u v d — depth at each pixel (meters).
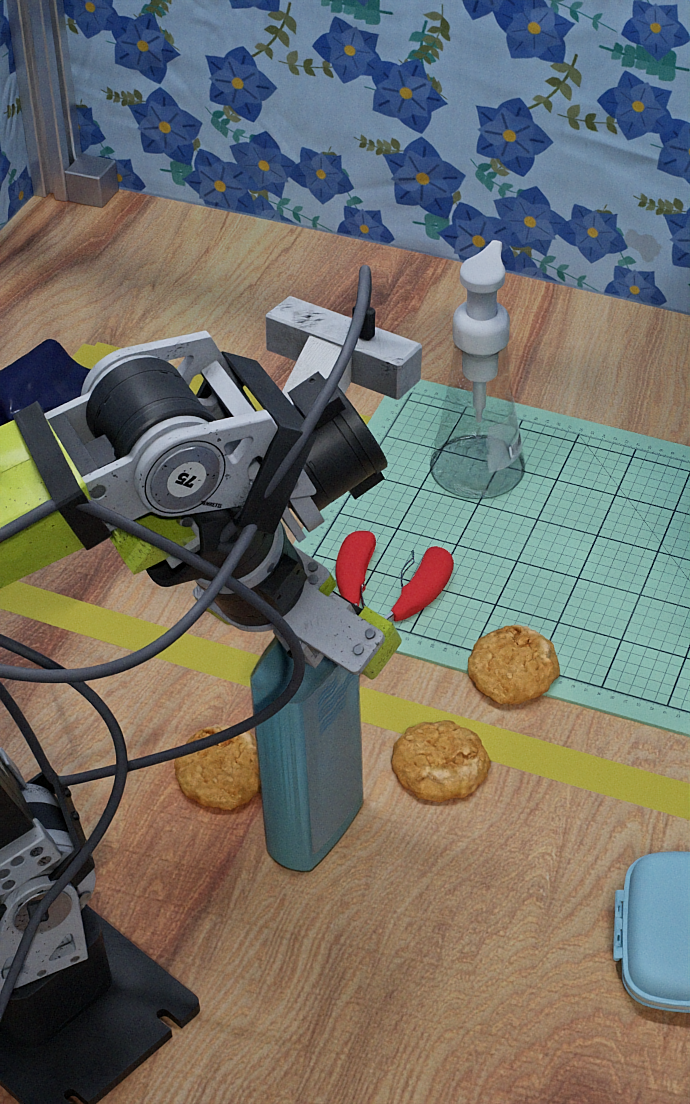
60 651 1.381
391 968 1.175
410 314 1.668
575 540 1.449
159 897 1.219
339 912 1.207
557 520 1.465
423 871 1.230
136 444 0.888
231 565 0.904
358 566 1.408
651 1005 1.135
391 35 1.588
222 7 1.636
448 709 1.332
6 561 0.884
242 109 1.705
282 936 1.195
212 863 1.238
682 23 1.468
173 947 1.190
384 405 1.571
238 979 1.171
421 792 1.264
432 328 1.652
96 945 1.119
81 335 1.658
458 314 1.402
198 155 1.762
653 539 1.447
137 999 1.150
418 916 1.204
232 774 1.267
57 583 1.432
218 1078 1.119
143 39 1.694
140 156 1.791
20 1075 1.110
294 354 1.042
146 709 1.338
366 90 1.637
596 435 1.538
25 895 1.038
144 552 0.926
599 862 1.231
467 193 1.669
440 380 1.599
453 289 1.694
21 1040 1.119
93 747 1.313
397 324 1.657
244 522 0.921
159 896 1.219
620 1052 1.125
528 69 1.556
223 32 1.654
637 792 1.272
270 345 1.049
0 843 1.012
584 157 1.593
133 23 1.686
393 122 1.649
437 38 1.571
